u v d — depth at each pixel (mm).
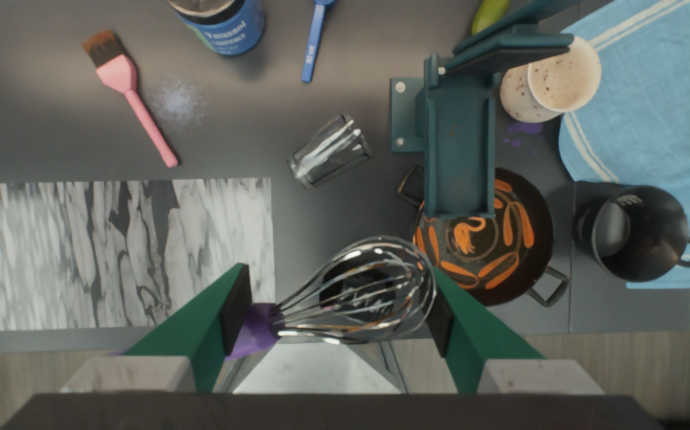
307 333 123
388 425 55
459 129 326
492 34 238
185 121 424
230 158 429
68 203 428
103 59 404
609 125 437
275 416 55
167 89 421
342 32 421
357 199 438
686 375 1454
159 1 412
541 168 440
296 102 426
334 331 109
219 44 384
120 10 412
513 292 406
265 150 430
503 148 437
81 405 56
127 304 440
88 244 432
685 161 421
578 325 458
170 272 438
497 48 205
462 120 326
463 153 328
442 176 330
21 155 423
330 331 110
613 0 426
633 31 428
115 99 420
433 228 426
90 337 443
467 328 96
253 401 58
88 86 418
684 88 435
